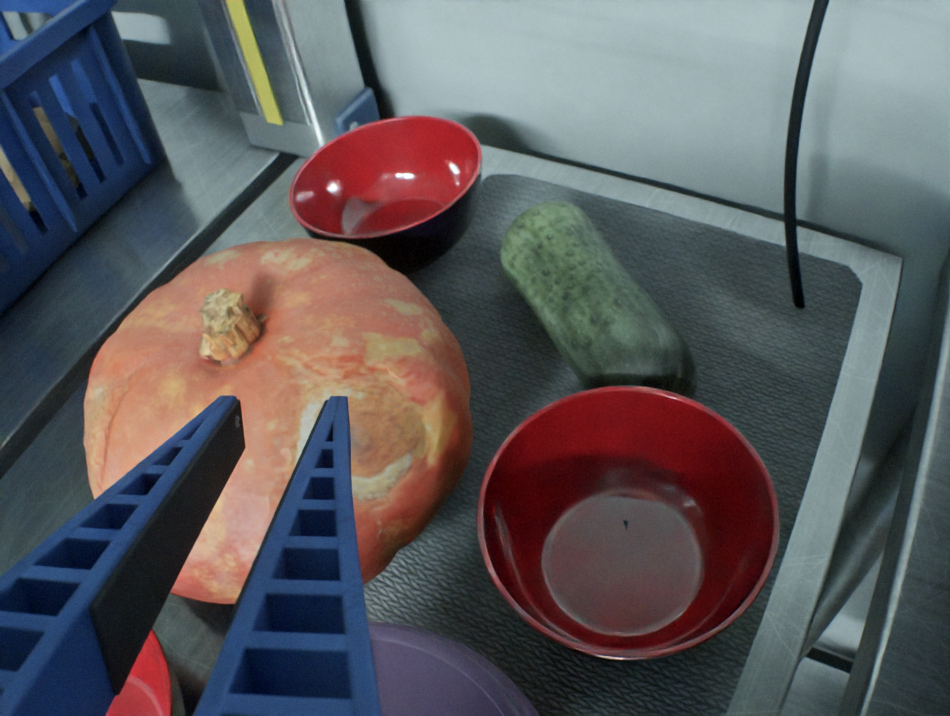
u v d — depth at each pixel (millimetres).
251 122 550
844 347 388
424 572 339
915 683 262
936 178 409
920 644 272
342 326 303
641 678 298
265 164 555
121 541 110
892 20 357
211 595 287
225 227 527
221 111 614
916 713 255
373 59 566
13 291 490
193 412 281
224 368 297
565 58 484
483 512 293
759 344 396
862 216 456
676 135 486
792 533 331
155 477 133
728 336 401
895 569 296
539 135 545
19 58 424
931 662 266
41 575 100
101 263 509
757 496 292
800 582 316
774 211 490
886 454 600
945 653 267
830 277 419
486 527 294
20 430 426
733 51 421
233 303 295
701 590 306
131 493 129
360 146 478
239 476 270
